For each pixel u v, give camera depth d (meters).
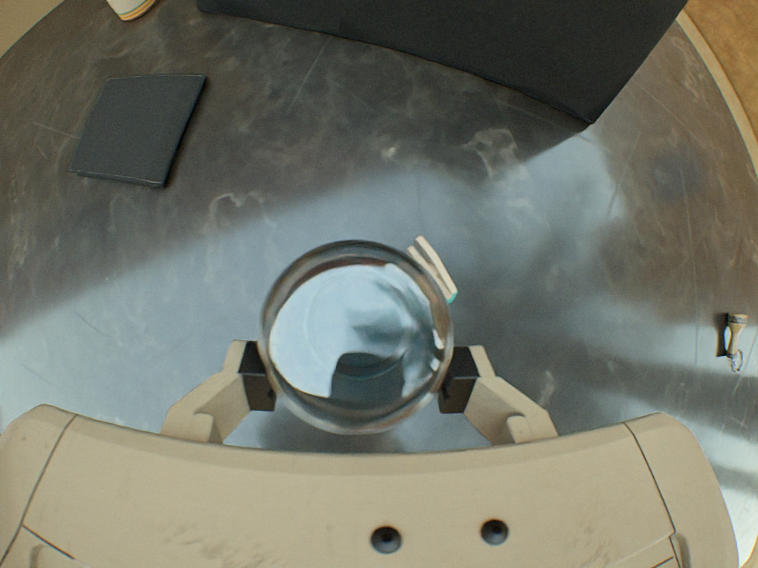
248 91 0.231
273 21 0.232
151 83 0.217
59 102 0.227
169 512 0.050
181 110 0.217
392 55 0.237
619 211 0.236
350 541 0.052
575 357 0.223
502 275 0.226
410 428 0.216
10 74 0.232
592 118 0.230
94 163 0.210
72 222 0.219
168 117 0.214
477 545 0.052
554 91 0.220
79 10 0.241
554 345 0.223
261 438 0.212
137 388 0.211
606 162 0.239
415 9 0.188
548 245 0.229
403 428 0.216
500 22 0.177
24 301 0.211
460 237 0.227
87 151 0.211
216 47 0.234
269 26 0.237
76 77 0.230
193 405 0.083
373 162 0.229
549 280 0.227
